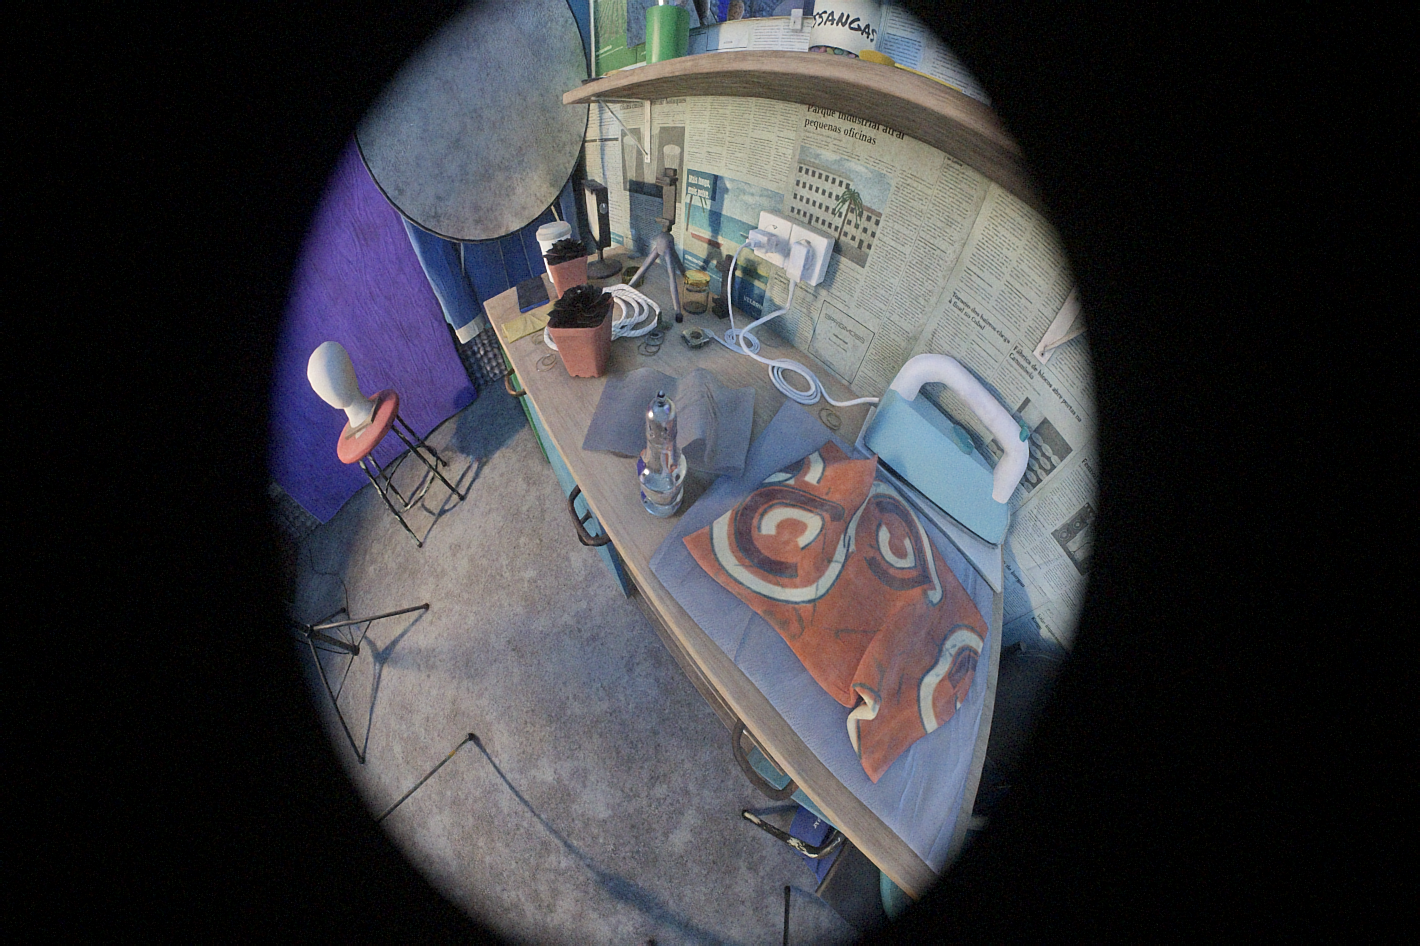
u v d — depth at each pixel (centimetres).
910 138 20.6
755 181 39.6
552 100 46.3
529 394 38.4
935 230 23.7
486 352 148.8
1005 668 26.4
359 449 63.1
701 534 26.8
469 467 123.6
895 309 32.6
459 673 75.2
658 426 21.6
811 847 35.5
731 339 47.6
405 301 91.3
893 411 30.3
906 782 14.6
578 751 69.5
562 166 58.2
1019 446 19.8
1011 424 20.3
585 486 30.3
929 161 20.3
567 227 53.9
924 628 20.3
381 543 94.3
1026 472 23.5
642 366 42.6
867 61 12.5
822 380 44.5
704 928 42.6
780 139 32.9
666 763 70.3
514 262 76.2
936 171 20.3
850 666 20.1
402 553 94.3
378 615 66.0
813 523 26.5
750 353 39.4
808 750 17.7
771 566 25.1
